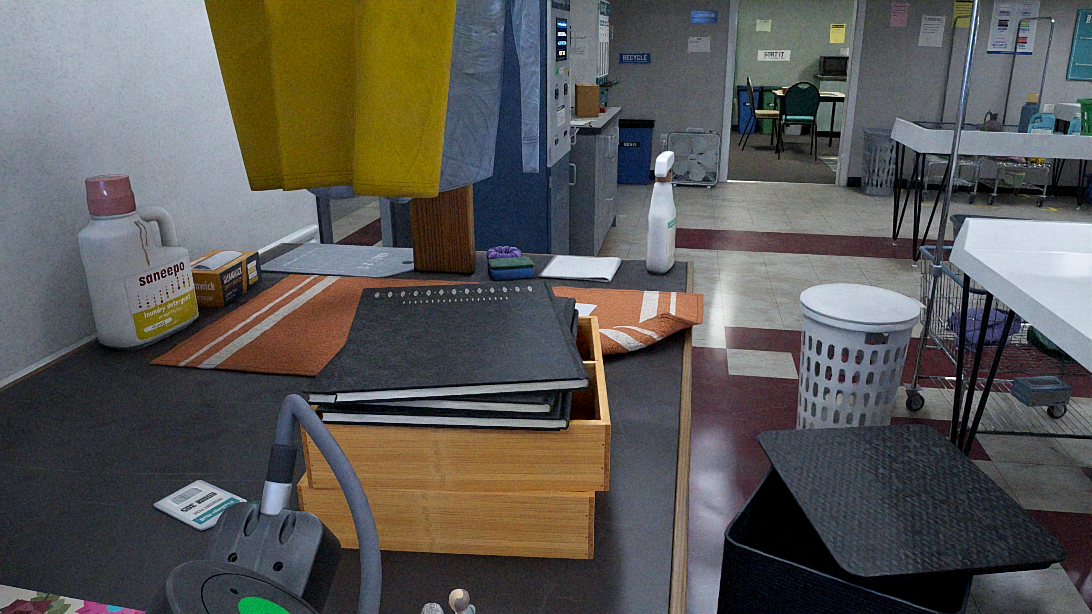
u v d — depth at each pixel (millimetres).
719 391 3221
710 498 2470
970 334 2610
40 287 1233
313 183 1133
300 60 1075
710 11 7357
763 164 8990
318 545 297
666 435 1007
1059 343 1632
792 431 2080
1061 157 4494
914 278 4727
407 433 733
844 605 1566
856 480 1844
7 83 1140
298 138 1102
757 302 4299
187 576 229
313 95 1099
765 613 1682
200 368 1212
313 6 1063
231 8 1094
